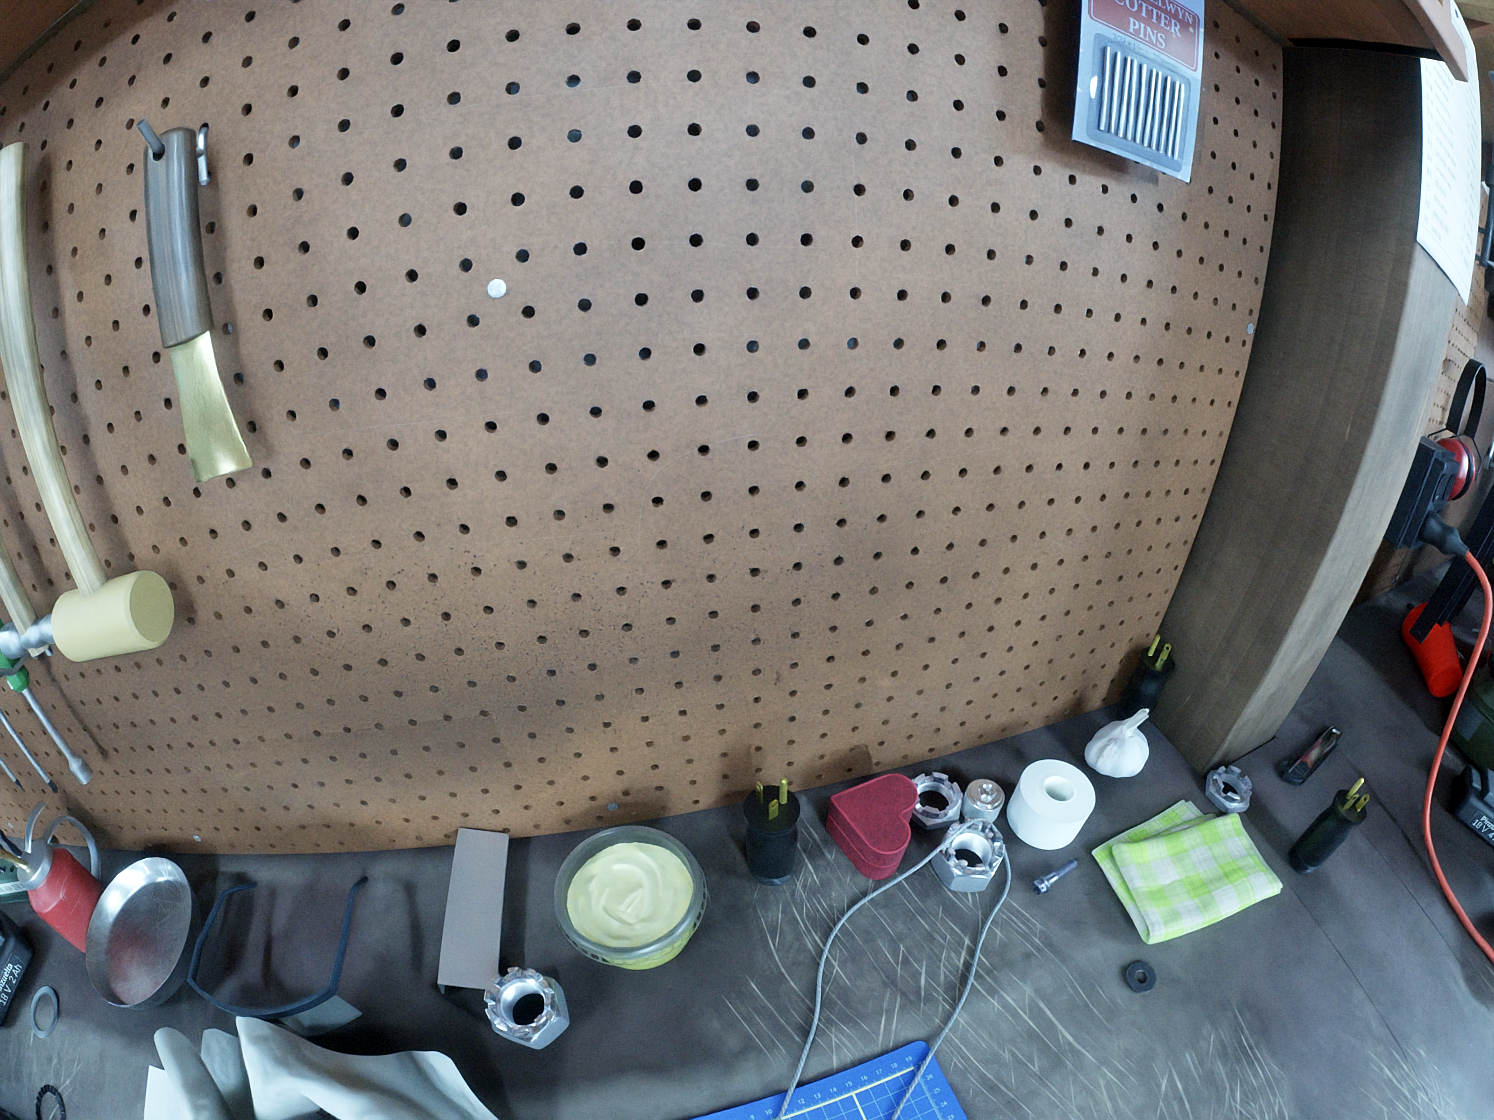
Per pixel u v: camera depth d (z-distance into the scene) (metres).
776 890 0.386
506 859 0.385
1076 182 0.243
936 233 0.248
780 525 0.320
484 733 0.346
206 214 0.144
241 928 0.296
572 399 0.252
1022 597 0.405
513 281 0.215
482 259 0.206
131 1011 0.193
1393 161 0.164
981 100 0.211
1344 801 0.311
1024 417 0.320
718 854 0.412
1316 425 0.301
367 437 0.230
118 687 0.239
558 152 0.189
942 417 0.307
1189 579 0.453
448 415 0.238
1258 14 0.165
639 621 0.330
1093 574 0.414
